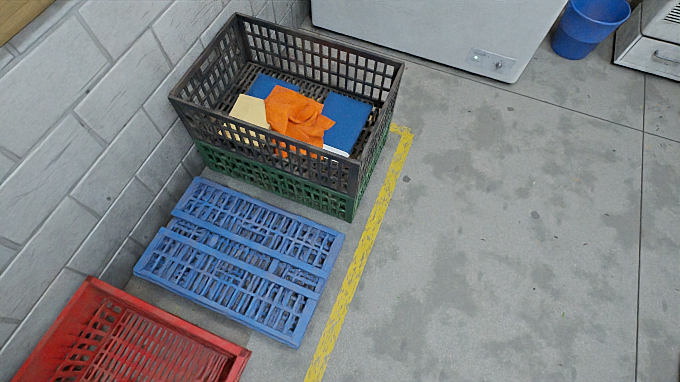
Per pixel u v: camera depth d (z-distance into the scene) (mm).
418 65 1709
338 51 1185
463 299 1223
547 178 1439
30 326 922
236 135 1176
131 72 938
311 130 1216
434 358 1140
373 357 1140
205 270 1196
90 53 812
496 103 1610
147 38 948
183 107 1131
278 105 1211
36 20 686
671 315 1206
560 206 1384
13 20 629
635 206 1387
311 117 1237
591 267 1278
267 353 1142
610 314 1206
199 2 1084
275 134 999
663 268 1279
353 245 1305
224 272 1191
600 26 1535
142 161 1094
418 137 1522
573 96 1633
